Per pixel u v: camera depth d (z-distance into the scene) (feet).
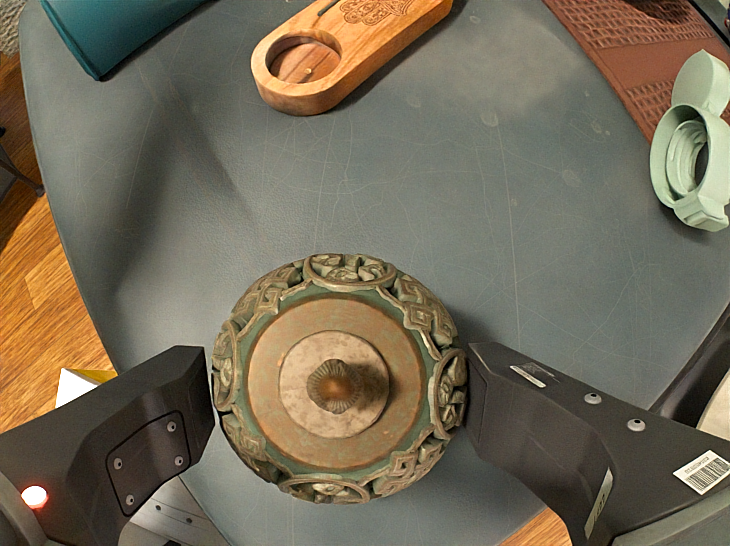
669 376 0.683
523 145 0.752
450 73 0.782
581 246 0.715
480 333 0.679
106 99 0.760
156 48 0.788
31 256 2.729
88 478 0.202
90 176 0.723
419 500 0.622
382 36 0.718
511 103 0.772
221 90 0.762
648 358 0.678
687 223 0.656
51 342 2.598
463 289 0.693
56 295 2.674
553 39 0.819
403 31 0.729
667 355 0.684
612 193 0.740
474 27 0.814
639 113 0.777
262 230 0.704
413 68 0.781
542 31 0.823
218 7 0.815
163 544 0.932
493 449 0.333
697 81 0.655
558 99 0.780
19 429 0.199
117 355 0.667
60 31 0.608
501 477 0.632
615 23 0.840
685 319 0.696
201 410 0.350
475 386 0.364
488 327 0.681
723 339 1.290
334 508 0.616
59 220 0.720
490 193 0.729
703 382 1.245
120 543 0.829
